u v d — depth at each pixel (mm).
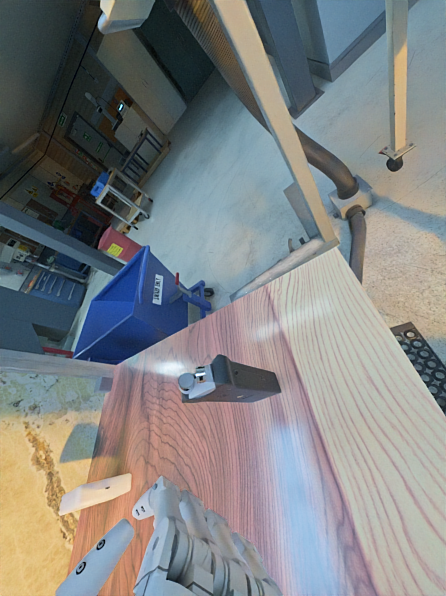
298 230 1293
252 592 83
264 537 219
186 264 2120
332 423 217
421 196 900
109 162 7096
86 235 6470
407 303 790
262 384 229
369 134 1211
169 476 333
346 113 1406
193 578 72
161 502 104
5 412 437
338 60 1545
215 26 559
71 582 76
